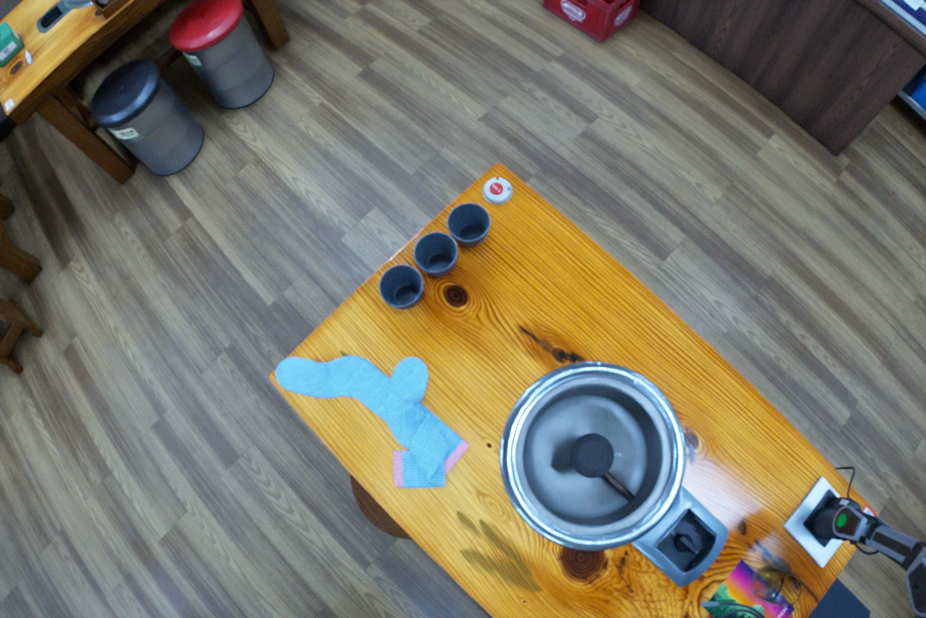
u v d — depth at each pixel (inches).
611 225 75.51
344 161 80.12
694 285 72.62
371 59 85.95
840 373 68.19
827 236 74.13
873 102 64.36
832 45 63.20
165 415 70.02
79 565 63.87
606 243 74.76
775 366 68.96
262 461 67.94
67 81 60.68
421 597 62.61
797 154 78.35
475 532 38.35
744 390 40.43
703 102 81.42
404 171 79.13
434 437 39.66
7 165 85.46
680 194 76.64
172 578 63.53
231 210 78.69
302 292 74.35
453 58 85.22
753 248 73.90
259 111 83.96
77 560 64.08
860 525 30.02
